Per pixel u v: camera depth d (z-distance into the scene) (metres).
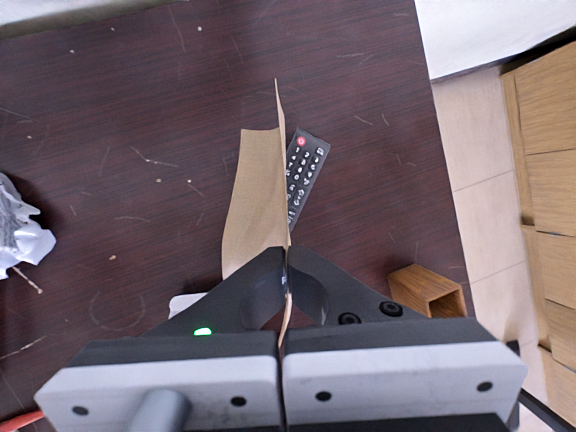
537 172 1.077
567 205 1.012
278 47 0.238
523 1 0.503
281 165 0.209
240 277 0.082
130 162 0.228
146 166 0.231
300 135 0.231
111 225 0.233
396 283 0.273
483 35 0.635
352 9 0.246
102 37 0.211
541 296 1.290
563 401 1.330
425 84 0.271
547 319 1.261
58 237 0.226
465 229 1.198
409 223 0.291
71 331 0.239
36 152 0.214
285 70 0.242
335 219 0.273
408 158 0.279
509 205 1.226
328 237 0.274
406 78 0.266
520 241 1.269
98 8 0.215
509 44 0.817
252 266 0.090
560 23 0.765
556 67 0.901
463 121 1.116
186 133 0.234
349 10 0.245
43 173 0.217
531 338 1.377
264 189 0.235
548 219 1.098
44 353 0.237
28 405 0.241
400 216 0.287
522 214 1.241
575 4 0.631
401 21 0.256
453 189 1.155
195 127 0.234
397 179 0.280
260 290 0.082
